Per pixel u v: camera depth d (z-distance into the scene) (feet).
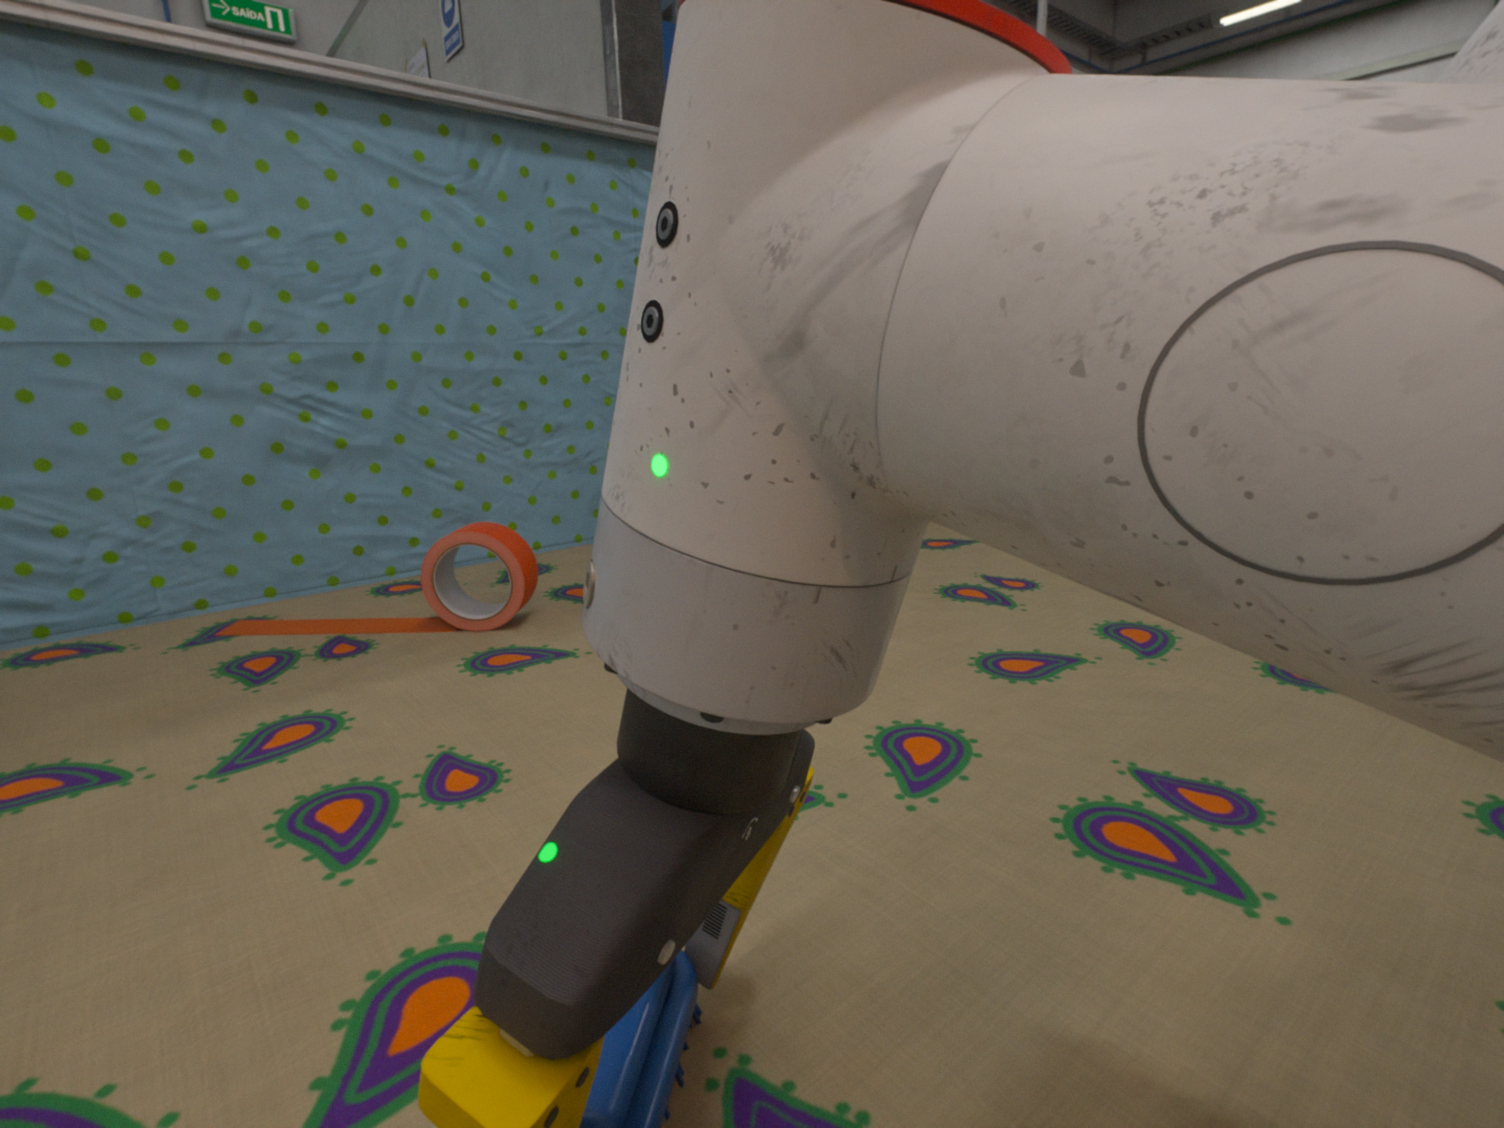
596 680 2.088
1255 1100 0.863
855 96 0.396
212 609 2.790
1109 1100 0.867
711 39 0.424
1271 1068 0.901
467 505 3.329
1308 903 1.171
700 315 0.457
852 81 0.394
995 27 0.392
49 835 1.431
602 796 0.616
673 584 0.509
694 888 0.606
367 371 2.981
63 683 2.162
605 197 3.488
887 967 1.067
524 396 3.408
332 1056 0.949
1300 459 0.273
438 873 1.293
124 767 1.679
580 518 3.697
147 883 1.287
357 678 2.144
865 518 0.493
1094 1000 1.003
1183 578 0.332
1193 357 0.289
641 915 0.553
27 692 2.105
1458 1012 0.971
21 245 2.309
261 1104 0.888
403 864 1.320
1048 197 0.327
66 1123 0.871
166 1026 0.999
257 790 1.570
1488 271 0.240
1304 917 1.142
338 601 2.892
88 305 2.429
